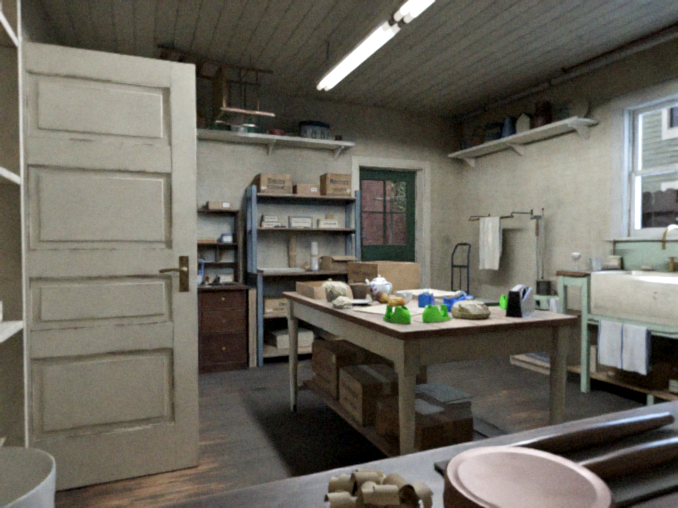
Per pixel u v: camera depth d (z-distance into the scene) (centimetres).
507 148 510.1
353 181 523.4
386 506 37.9
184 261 231.7
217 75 393.7
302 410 317.8
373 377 251.2
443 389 265.8
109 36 350.9
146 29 339.8
